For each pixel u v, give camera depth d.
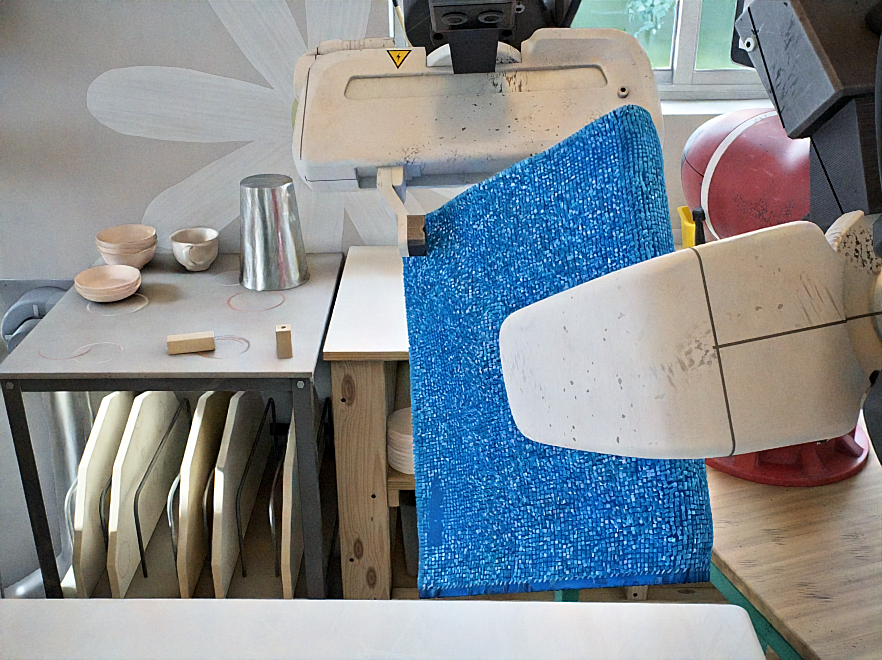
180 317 1.770
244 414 1.950
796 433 0.245
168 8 1.873
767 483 1.024
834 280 0.254
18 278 2.106
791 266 0.249
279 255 1.861
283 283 1.881
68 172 2.008
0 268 2.097
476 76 0.540
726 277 0.241
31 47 1.905
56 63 1.917
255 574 1.843
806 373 0.248
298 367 1.586
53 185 2.020
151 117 1.959
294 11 1.873
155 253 2.074
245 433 1.960
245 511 1.959
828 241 0.270
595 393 0.252
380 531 1.777
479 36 0.509
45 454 2.292
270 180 1.857
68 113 1.957
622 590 1.866
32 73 1.925
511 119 0.526
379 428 1.686
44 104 1.950
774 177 0.813
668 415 0.238
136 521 1.784
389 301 1.797
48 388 1.598
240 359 1.614
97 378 1.590
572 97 0.529
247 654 0.766
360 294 1.828
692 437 0.237
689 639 0.779
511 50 0.535
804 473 1.026
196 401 2.231
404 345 1.627
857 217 0.271
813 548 0.929
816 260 0.253
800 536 0.946
